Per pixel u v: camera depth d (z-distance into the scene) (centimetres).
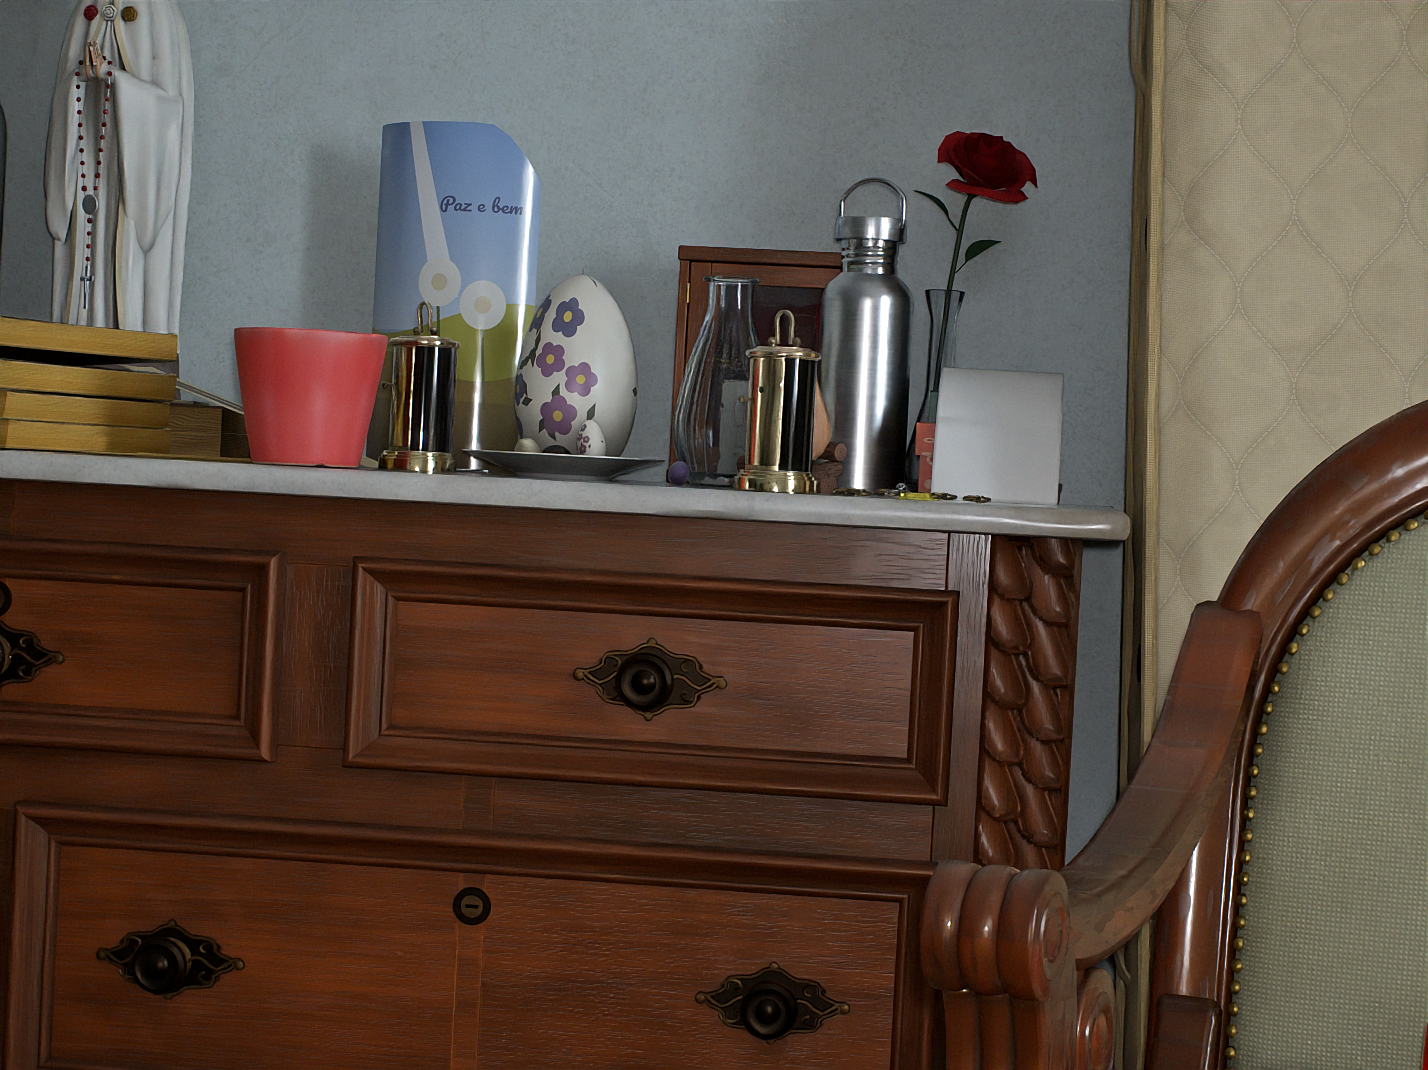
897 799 208.1
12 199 268.2
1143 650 214.4
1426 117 223.2
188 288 266.6
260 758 213.0
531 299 255.0
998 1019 143.0
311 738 214.7
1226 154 223.5
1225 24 225.9
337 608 214.4
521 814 213.2
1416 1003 172.2
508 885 213.2
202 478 210.6
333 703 214.5
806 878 210.0
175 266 256.6
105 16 253.0
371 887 214.3
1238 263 221.2
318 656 214.6
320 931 214.7
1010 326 258.8
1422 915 172.6
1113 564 258.2
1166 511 217.7
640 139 262.0
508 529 212.9
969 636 209.5
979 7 258.7
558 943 212.9
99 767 216.5
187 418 239.4
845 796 208.5
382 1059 214.4
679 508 207.0
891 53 259.5
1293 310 219.8
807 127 260.4
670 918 212.0
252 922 215.2
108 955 216.2
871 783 208.9
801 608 209.8
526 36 262.9
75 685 216.3
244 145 265.8
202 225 266.4
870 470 236.9
